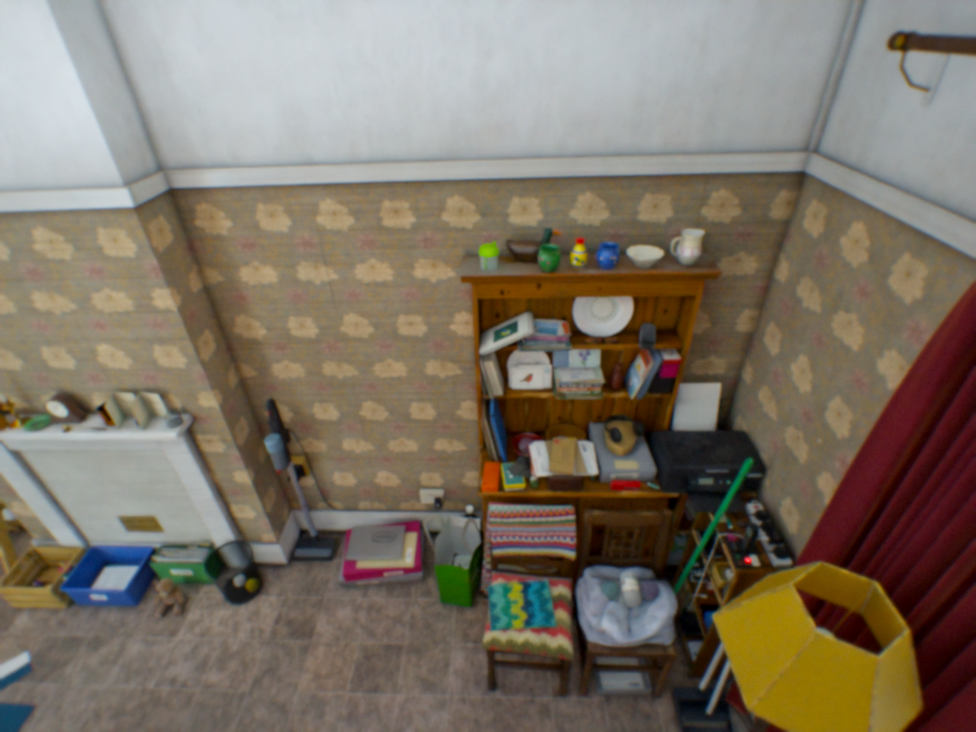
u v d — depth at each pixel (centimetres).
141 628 280.8
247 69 179.5
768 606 122.5
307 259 221.4
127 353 223.8
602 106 182.6
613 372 237.5
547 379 242.7
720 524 218.5
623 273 197.2
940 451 121.5
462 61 176.0
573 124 186.5
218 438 252.6
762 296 224.1
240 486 273.2
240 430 260.2
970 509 108.0
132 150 184.7
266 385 263.5
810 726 112.7
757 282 220.3
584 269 200.9
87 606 292.6
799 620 113.8
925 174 138.1
